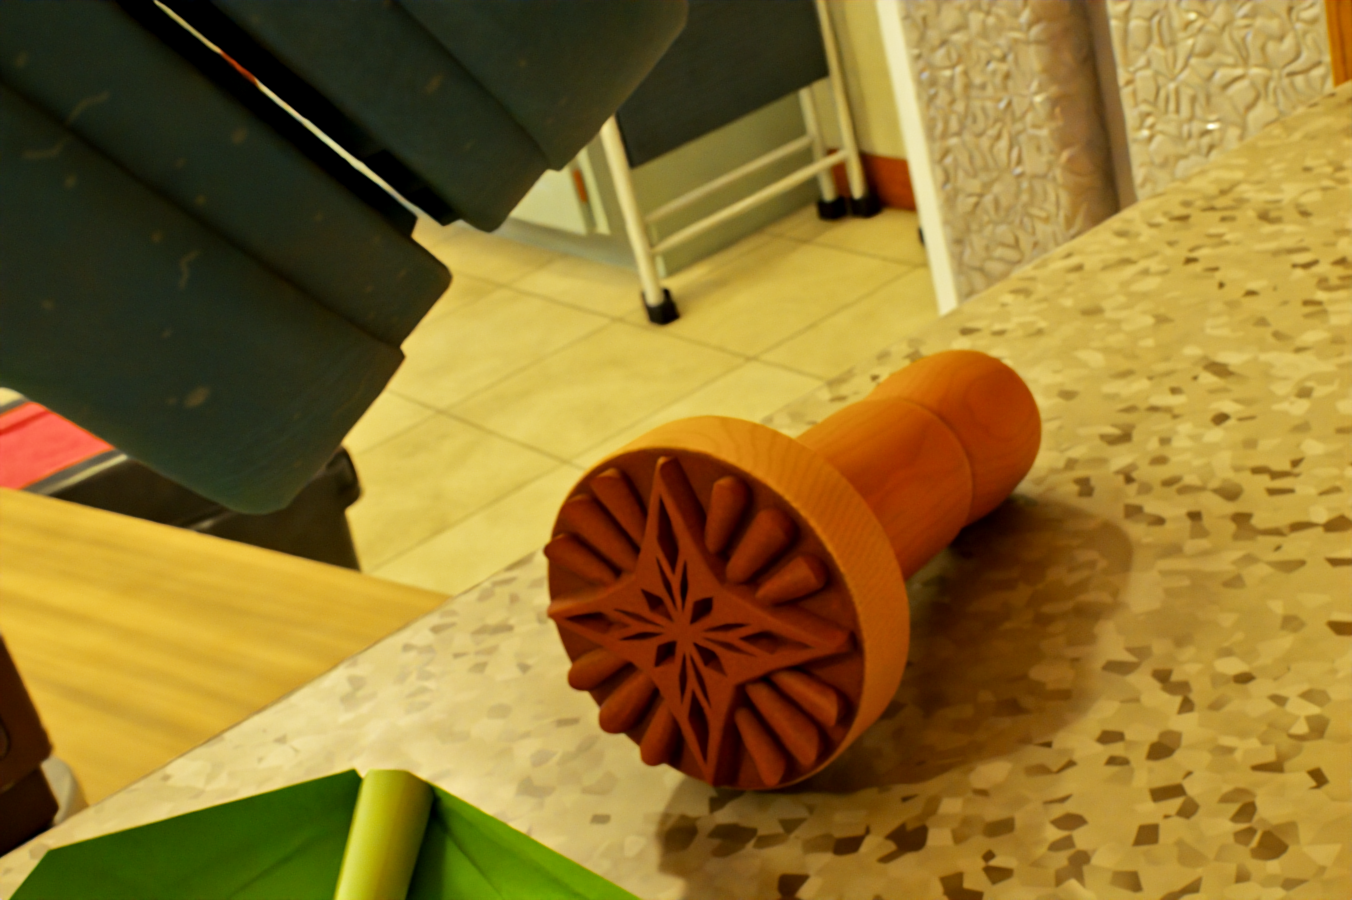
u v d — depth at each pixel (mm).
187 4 57
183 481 62
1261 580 228
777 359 2569
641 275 2752
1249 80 438
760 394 2487
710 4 2701
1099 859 193
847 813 209
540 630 258
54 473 1453
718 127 2755
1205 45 444
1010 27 492
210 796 242
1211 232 319
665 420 2487
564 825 219
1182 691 213
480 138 62
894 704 224
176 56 53
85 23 50
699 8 2693
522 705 243
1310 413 260
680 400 2530
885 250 2813
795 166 3022
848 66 2900
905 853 201
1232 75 441
